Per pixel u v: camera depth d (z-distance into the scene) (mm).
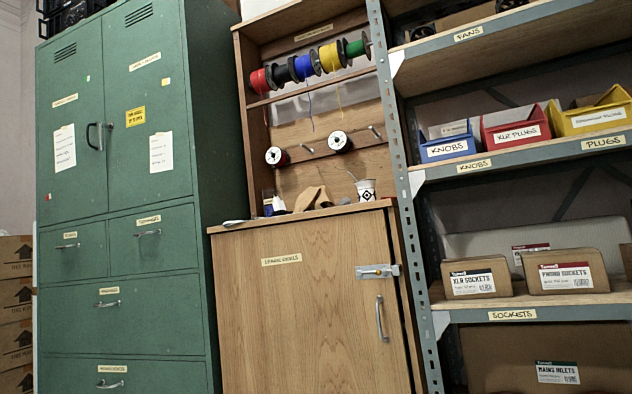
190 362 1292
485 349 1172
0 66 2726
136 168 1494
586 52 1271
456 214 1424
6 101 2721
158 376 1348
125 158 1527
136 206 1475
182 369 1304
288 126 1745
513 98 1375
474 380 1177
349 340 1068
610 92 969
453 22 1315
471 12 1290
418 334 1077
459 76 1346
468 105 1440
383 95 1089
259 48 1855
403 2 1462
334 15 1681
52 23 1889
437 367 962
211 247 1358
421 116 1513
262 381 1176
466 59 1209
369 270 1059
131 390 1399
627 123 861
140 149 1493
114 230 1517
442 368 1374
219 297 1276
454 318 959
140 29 1557
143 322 1403
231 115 1631
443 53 1144
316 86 1501
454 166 992
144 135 1491
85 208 1608
